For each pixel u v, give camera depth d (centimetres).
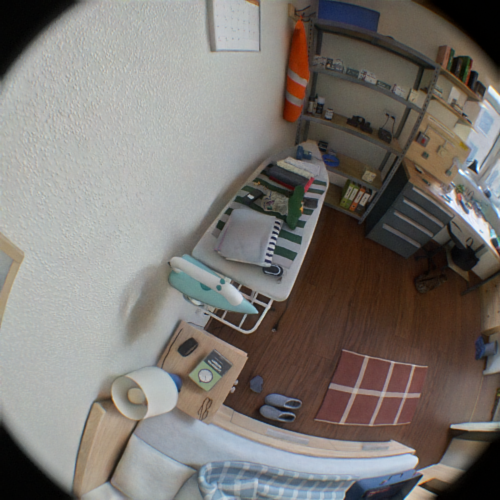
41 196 13.2
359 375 101.2
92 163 20.9
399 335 113.5
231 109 50.0
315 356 113.2
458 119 46.4
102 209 27.4
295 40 44.8
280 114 89.6
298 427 84.3
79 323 26.8
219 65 32.4
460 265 118.1
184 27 14.9
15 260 9.5
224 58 31.6
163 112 29.3
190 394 61.3
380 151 129.6
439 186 87.1
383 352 108.3
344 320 125.7
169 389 44.2
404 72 52.6
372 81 62.3
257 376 105.7
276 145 108.2
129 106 21.1
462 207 76.3
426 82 45.6
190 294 47.8
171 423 53.3
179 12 10.1
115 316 39.3
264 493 26.3
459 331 98.9
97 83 12.0
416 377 88.6
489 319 74.9
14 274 9.3
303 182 69.4
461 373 69.8
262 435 65.6
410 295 131.1
